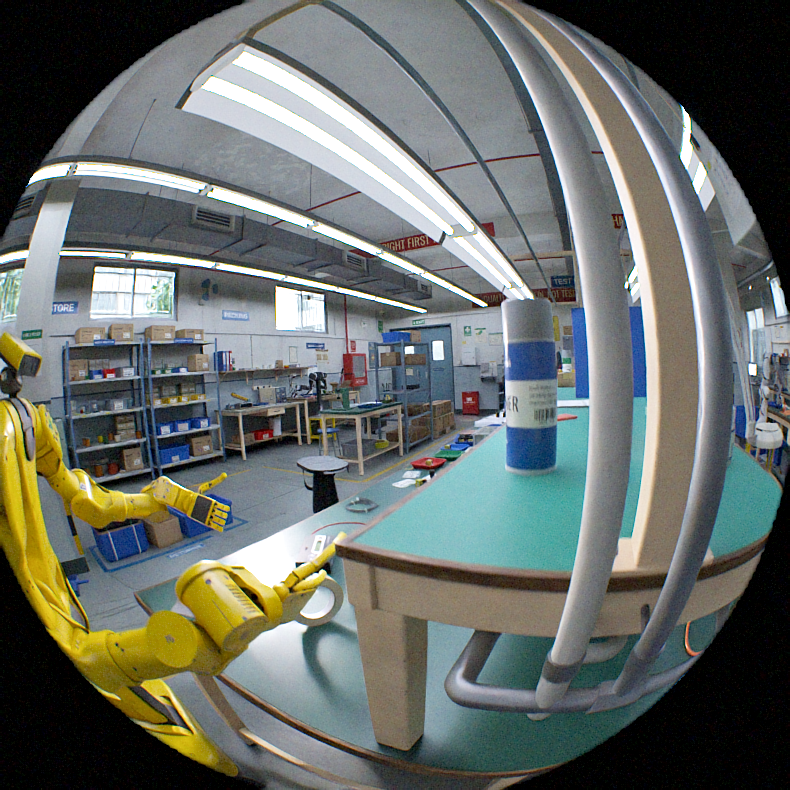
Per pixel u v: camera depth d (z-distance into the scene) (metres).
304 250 4.390
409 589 0.252
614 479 0.120
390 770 0.591
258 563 0.863
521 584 0.199
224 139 2.456
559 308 7.942
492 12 0.103
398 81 1.969
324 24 1.186
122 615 1.277
